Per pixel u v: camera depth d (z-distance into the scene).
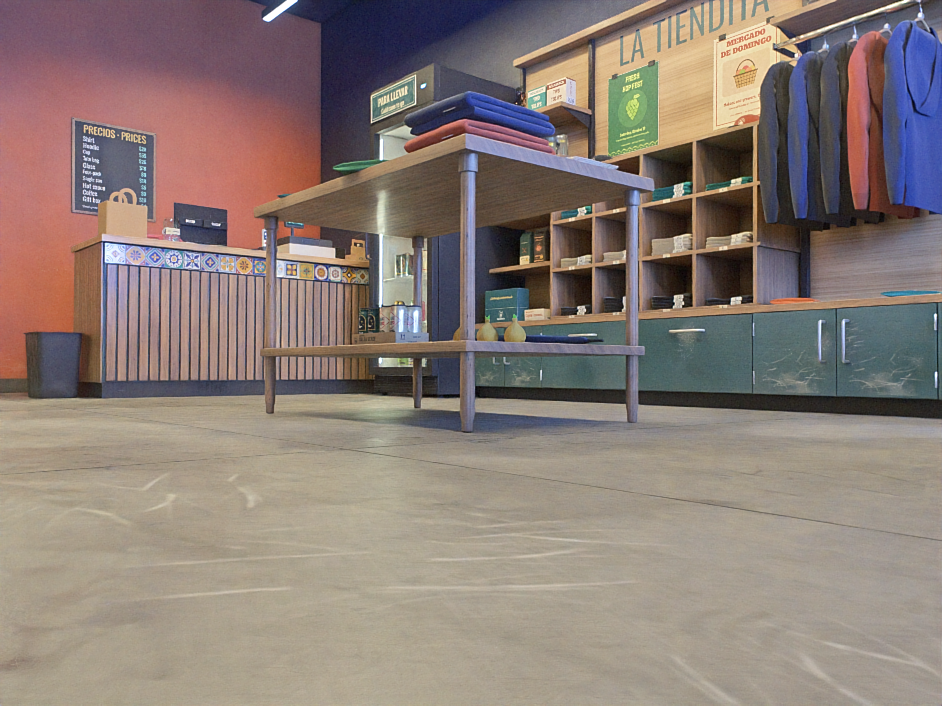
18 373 5.757
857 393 3.131
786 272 3.696
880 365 3.068
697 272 3.786
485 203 2.852
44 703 0.420
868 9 3.448
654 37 4.447
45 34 5.911
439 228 3.360
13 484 1.206
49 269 5.893
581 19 4.885
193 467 1.405
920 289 3.377
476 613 0.568
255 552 0.756
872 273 3.525
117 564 0.712
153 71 6.389
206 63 6.662
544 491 1.135
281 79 7.087
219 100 6.725
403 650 0.494
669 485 1.202
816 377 3.256
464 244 2.187
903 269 3.429
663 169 4.138
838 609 0.586
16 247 5.763
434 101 4.826
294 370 5.400
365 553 0.751
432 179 2.496
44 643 0.511
